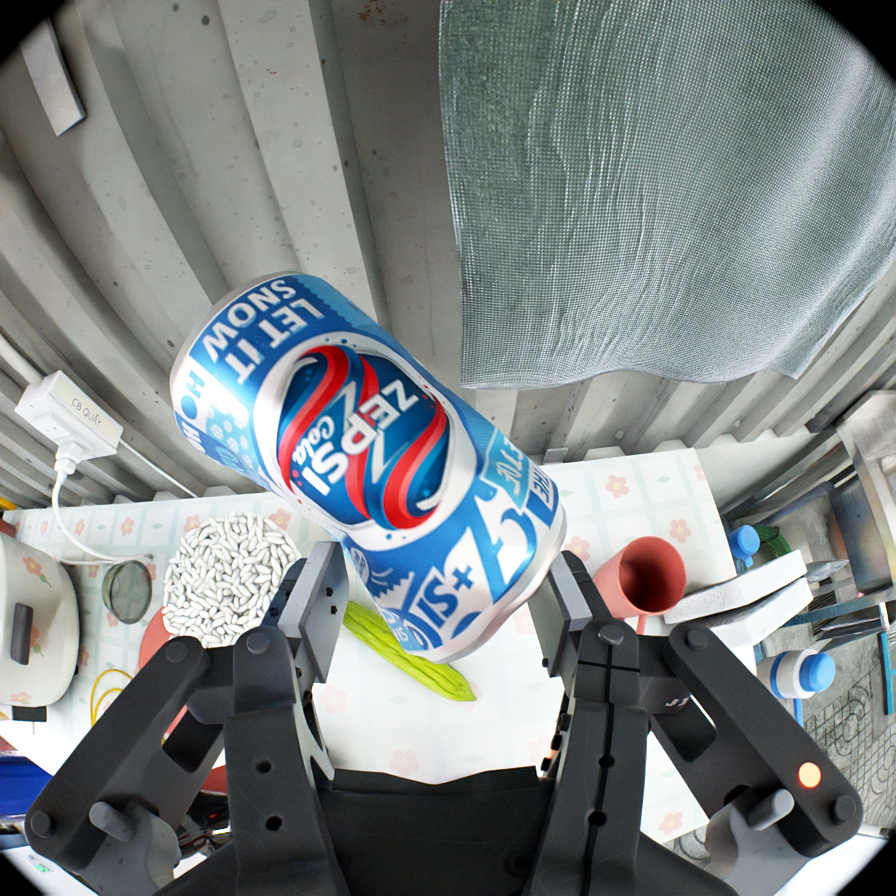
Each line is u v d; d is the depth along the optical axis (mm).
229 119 138
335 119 144
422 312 301
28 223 123
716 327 162
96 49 54
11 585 248
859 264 108
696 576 383
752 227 104
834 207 82
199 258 209
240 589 323
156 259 190
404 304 291
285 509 463
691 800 245
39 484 445
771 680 399
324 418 79
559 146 88
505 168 97
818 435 545
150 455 423
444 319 310
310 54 105
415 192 206
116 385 288
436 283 275
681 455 466
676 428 512
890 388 411
